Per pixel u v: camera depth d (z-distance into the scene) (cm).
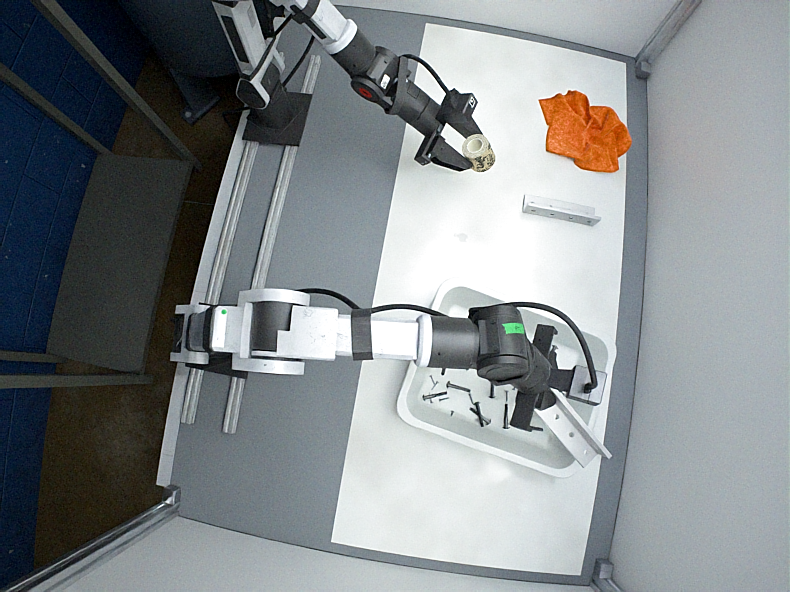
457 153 71.1
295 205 85.6
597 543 75.5
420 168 86.7
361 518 76.3
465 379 80.1
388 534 75.9
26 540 137.7
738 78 58.2
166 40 119.6
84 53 92.3
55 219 143.3
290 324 44.8
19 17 105.2
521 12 86.7
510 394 79.7
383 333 44.7
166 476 77.6
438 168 86.7
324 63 90.8
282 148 87.5
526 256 83.9
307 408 79.5
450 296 77.4
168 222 152.5
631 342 81.4
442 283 75.0
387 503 76.8
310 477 77.5
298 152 87.4
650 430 71.9
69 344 145.3
